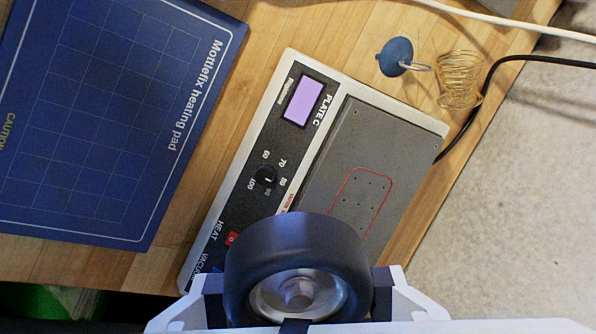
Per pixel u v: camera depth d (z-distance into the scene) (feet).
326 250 0.591
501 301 1.893
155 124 1.457
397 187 1.709
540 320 0.550
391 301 0.668
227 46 1.456
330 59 1.648
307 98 1.498
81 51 1.293
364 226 1.715
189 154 1.544
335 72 1.481
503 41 1.963
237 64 1.511
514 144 2.024
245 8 1.452
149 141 1.470
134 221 1.555
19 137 1.313
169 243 1.663
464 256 2.067
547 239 1.819
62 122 1.343
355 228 1.700
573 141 1.841
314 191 1.552
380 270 0.695
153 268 1.675
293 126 1.519
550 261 1.790
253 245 0.610
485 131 2.150
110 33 1.305
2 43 1.213
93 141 1.398
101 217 1.502
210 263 1.626
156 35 1.357
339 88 1.485
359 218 1.689
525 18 1.964
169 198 1.576
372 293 0.638
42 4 1.215
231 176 1.590
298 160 1.535
